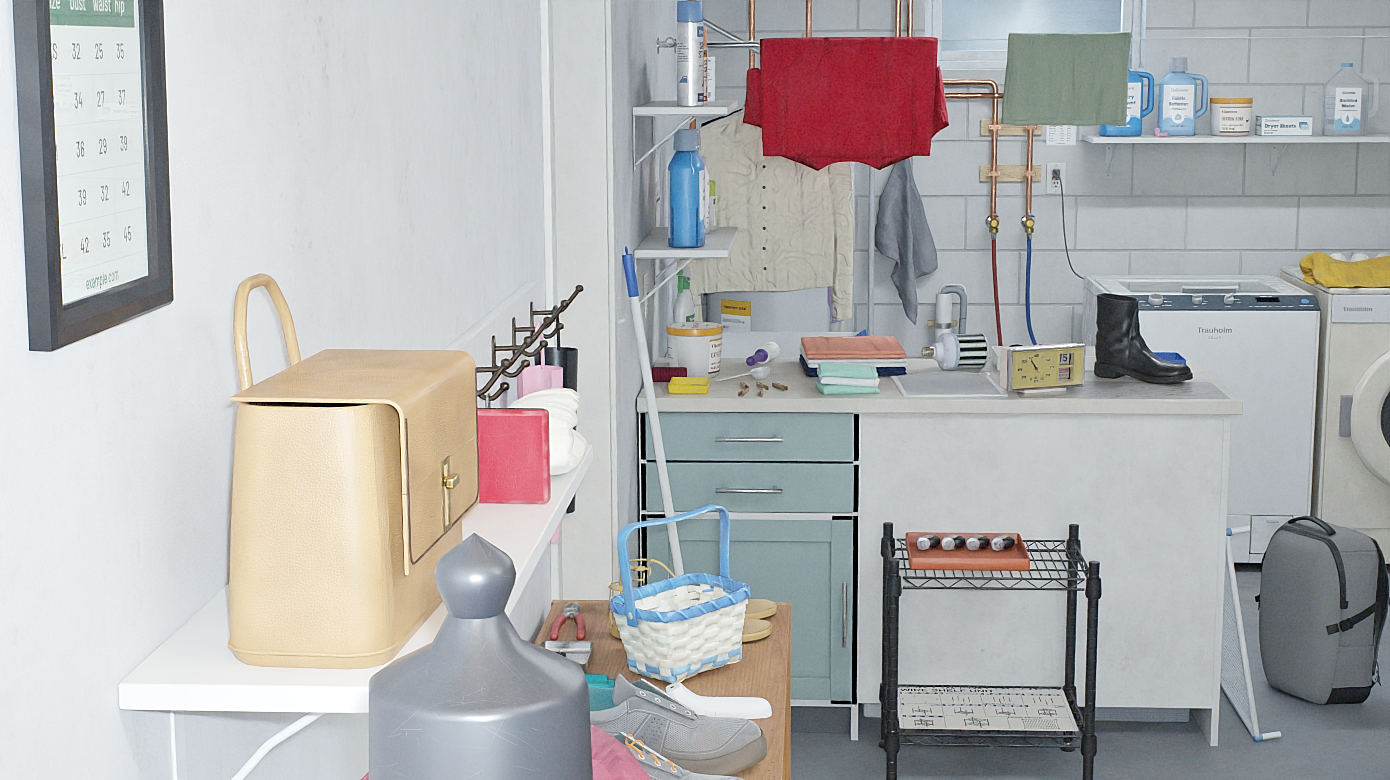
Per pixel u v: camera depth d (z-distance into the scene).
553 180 3.252
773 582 5.009
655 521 2.812
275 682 1.254
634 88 4.867
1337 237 7.238
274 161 1.619
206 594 1.442
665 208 5.905
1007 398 4.867
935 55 5.446
